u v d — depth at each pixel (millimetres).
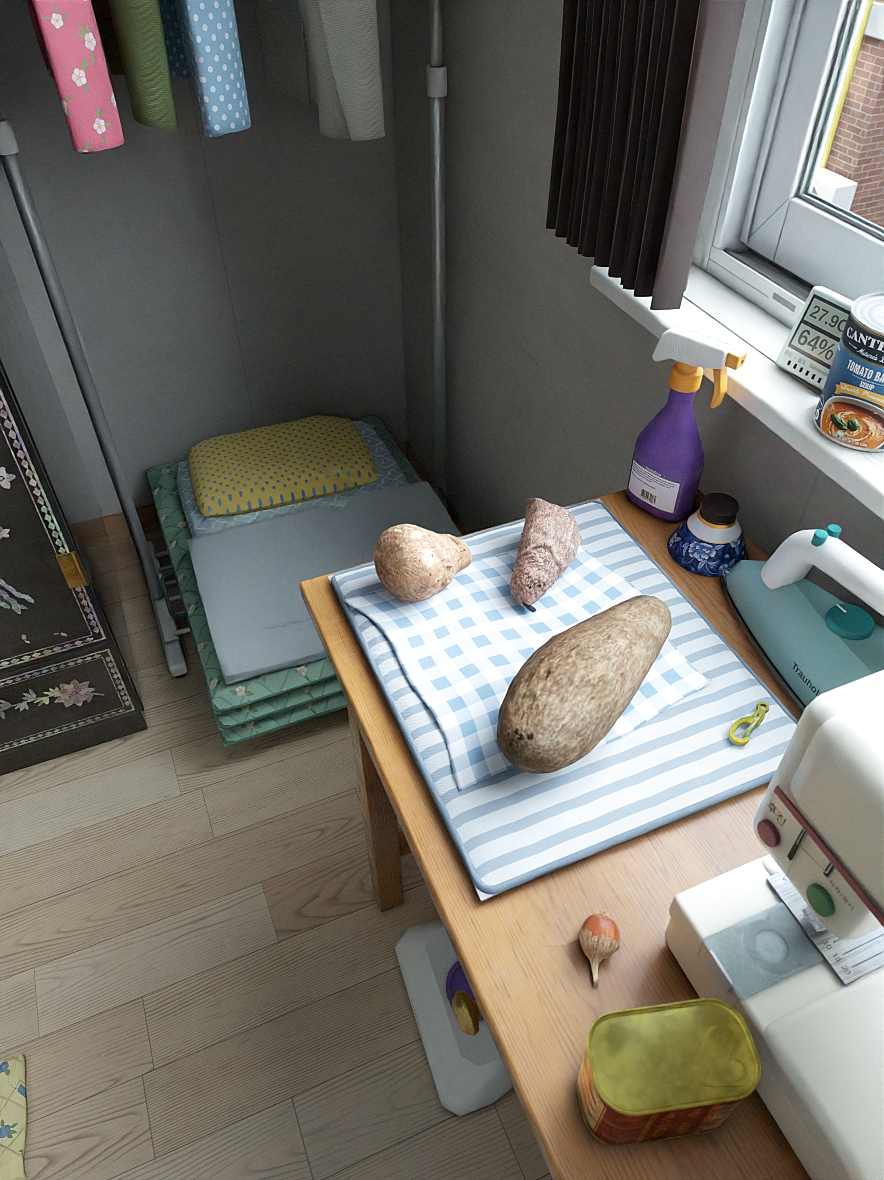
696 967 600
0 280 1366
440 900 678
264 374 1971
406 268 1899
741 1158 551
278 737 1666
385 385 2120
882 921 442
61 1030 1287
